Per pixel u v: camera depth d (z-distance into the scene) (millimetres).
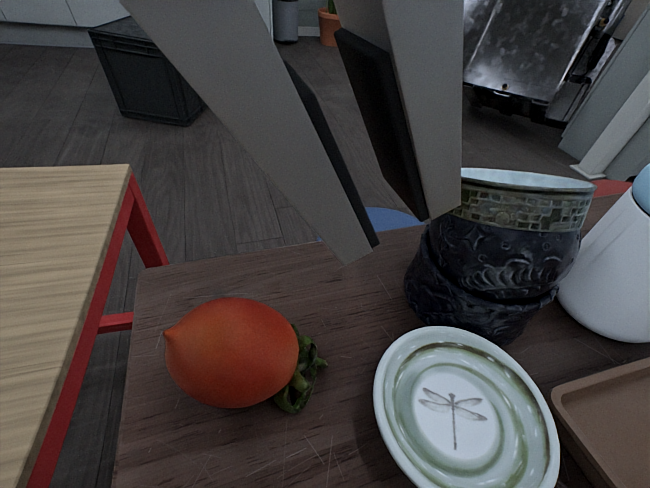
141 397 190
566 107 2037
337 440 183
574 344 239
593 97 1894
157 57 1664
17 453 293
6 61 2302
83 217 499
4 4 2345
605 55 2035
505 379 201
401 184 63
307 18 3396
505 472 170
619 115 1707
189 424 182
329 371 210
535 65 1879
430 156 53
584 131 1962
